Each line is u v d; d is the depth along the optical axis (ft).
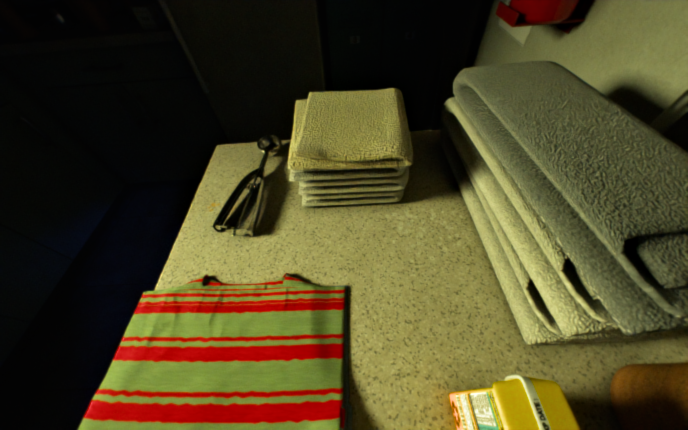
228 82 3.550
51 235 4.000
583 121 0.823
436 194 1.260
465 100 1.130
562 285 0.742
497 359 0.822
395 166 0.967
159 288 1.046
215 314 0.938
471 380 0.792
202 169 5.143
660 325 0.532
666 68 1.149
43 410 3.305
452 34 2.478
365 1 3.377
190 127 4.361
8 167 3.537
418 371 0.815
